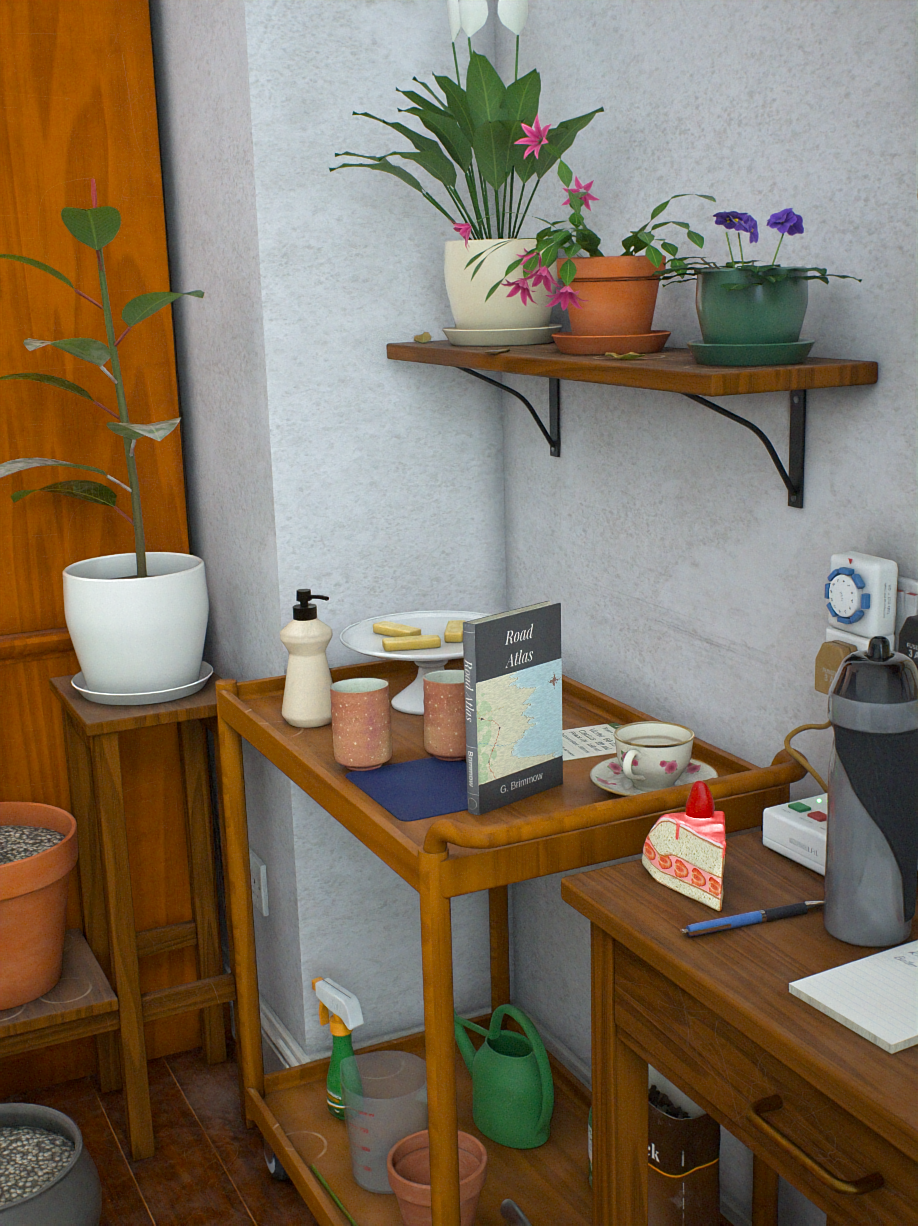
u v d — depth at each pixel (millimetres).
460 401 2115
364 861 2202
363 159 1977
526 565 2143
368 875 2210
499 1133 1999
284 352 1985
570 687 1963
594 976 1334
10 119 2126
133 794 2400
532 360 1636
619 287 1614
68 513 2280
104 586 2043
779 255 1537
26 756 2309
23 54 2116
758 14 1517
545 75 1915
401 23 1962
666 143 1692
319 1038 2231
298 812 2137
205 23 2019
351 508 2075
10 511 2241
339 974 2223
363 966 2239
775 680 1638
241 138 1946
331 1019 2056
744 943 1188
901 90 1350
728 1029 1144
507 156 1764
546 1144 2001
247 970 2074
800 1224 1733
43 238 2180
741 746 1714
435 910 1400
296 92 1919
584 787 1633
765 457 1602
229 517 2225
